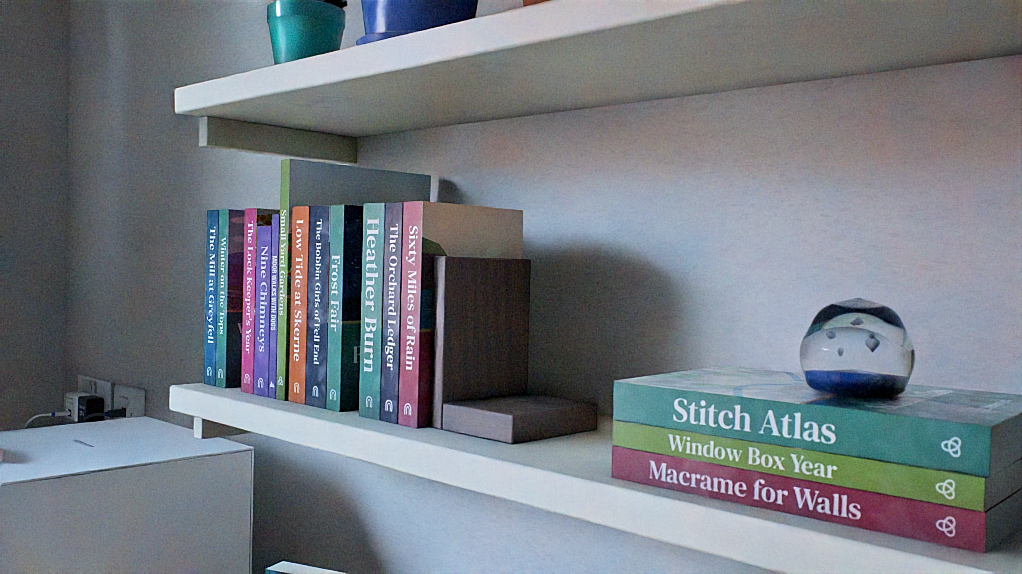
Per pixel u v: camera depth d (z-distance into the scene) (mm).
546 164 973
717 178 833
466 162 1056
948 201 697
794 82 777
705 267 841
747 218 812
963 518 491
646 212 886
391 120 1043
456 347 813
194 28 1491
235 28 1404
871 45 645
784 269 788
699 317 845
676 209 862
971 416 515
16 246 1780
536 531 982
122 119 1672
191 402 1005
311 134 1143
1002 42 627
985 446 486
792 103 783
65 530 1014
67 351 1843
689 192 853
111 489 1049
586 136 936
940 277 701
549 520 970
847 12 565
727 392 589
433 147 1095
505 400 826
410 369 813
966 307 688
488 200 1032
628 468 630
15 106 1770
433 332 811
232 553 1161
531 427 761
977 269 683
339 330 885
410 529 1123
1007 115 669
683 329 857
